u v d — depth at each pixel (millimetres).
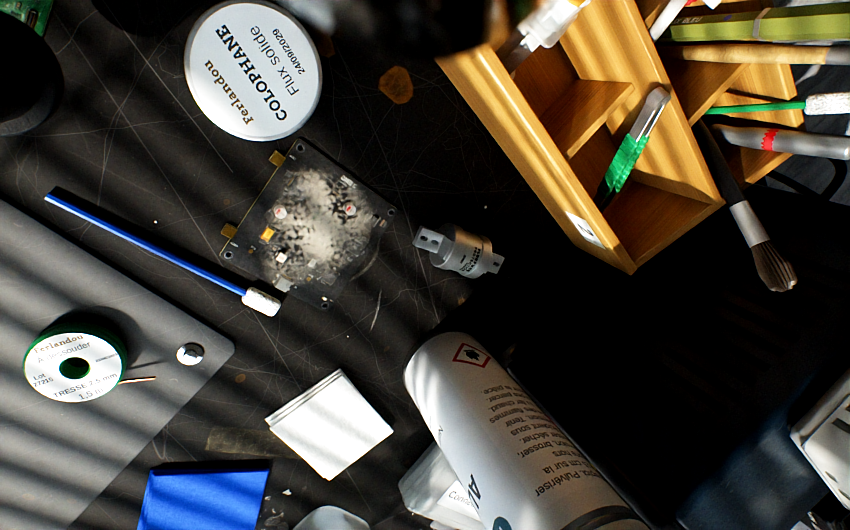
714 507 251
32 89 158
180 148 236
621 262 300
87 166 225
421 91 269
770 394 247
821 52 220
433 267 318
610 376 310
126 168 231
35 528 285
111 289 248
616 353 318
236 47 209
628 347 315
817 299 259
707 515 251
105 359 250
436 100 275
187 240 255
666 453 262
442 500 375
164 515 310
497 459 240
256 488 329
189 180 244
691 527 250
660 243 300
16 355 244
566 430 306
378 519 395
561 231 347
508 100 230
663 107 240
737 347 273
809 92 1451
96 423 273
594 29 244
